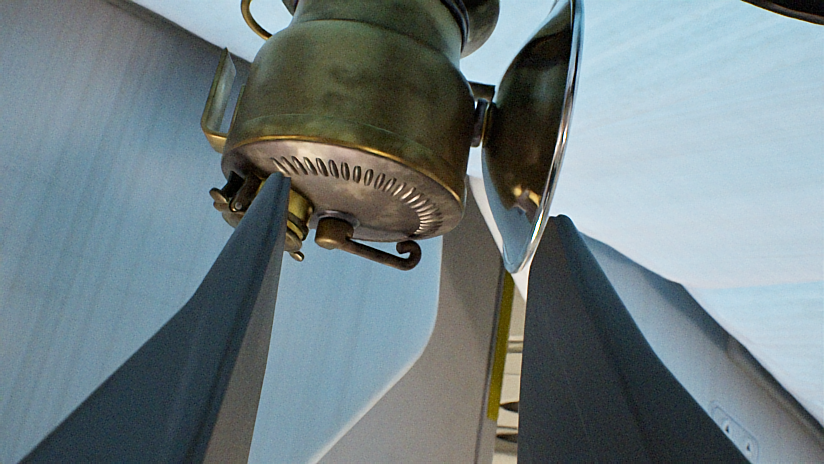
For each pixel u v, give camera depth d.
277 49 0.127
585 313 0.082
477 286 0.664
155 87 0.303
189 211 0.304
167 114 0.305
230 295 0.071
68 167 0.276
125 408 0.058
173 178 0.302
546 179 0.117
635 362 0.075
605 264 0.489
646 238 0.379
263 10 0.236
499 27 0.224
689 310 0.550
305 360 0.329
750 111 0.238
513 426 1.144
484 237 0.680
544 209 0.119
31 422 0.255
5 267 0.257
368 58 0.120
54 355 0.263
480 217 0.672
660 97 0.239
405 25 0.129
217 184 0.315
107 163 0.286
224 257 0.076
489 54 0.240
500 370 0.719
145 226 0.291
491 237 0.697
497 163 0.133
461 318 0.631
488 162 0.138
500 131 0.132
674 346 0.529
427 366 0.570
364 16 0.128
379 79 0.120
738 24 0.198
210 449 0.059
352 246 0.137
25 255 0.262
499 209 0.138
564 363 0.086
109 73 0.292
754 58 0.210
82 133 0.281
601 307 0.081
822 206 0.298
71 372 0.266
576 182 0.330
